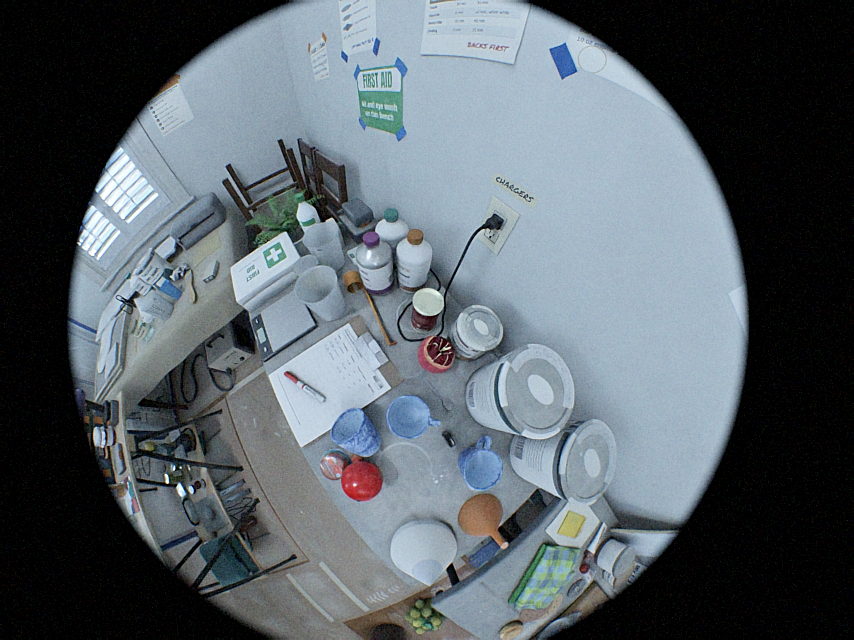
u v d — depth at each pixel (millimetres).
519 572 244
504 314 484
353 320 524
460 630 421
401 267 470
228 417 1041
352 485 291
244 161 787
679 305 120
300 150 918
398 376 468
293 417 407
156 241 655
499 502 335
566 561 222
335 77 362
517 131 194
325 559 705
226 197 876
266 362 467
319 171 822
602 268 212
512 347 524
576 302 283
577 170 167
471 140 265
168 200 583
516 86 142
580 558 229
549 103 131
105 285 427
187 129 396
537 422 255
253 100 526
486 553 605
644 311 173
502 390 276
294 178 1063
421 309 420
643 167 93
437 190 424
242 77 378
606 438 234
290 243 551
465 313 408
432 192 442
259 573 409
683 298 112
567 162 171
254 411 1085
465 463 315
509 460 383
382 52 212
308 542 749
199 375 1139
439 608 206
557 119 140
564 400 269
